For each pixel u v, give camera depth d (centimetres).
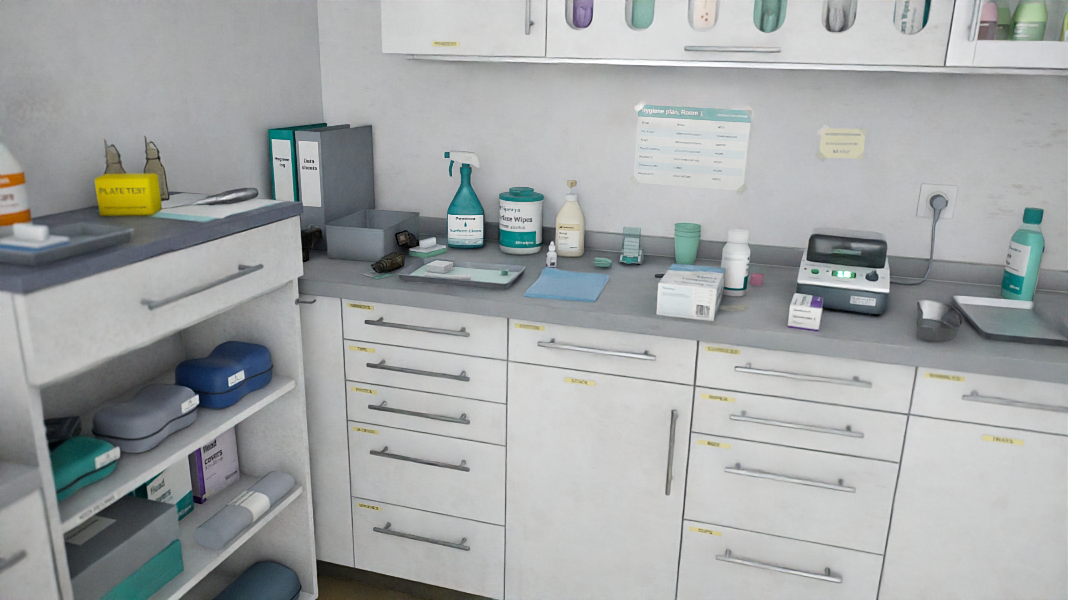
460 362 185.4
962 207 197.4
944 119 193.4
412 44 193.7
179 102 184.8
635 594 188.4
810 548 172.2
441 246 216.9
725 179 212.3
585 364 176.2
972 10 157.6
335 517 209.2
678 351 169.0
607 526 185.6
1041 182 190.9
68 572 127.6
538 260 212.5
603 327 169.8
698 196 215.7
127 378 177.5
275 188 216.5
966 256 200.1
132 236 137.9
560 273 195.1
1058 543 156.5
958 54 160.3
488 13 186.2
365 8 229.3
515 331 179.1
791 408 165.1
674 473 176.9
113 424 147.9
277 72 218.8
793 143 205.0
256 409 173.2
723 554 178.7
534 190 229.0
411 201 241.5
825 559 171.8
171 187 185.3
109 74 165.0
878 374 158.0
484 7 186.1
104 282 126.0
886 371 157.4
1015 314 174.4
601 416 178.4
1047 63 156.3
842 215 206.2
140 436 148.2
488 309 176.7
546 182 227.3
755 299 181.5
